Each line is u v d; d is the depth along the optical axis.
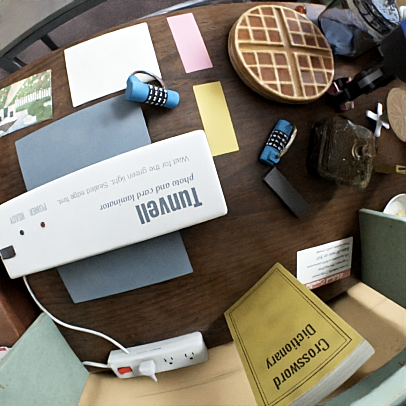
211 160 0.245
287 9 0.250
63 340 0.317
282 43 0.259
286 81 0.269
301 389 0.153
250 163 0.319
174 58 0.282
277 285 0.304
